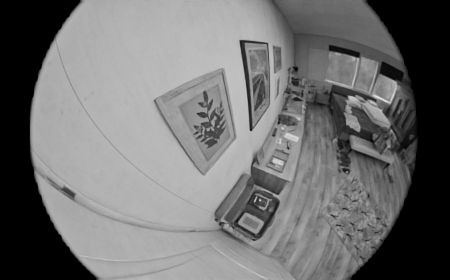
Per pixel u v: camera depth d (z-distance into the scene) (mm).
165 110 252
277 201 1001
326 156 1673
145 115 230
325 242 611
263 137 1254
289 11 782
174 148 332
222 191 749
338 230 629
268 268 401
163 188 325
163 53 209
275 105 1384
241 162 875
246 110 675
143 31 143
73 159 89
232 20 335
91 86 105
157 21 153
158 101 230
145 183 264
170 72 247
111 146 171
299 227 971
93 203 118
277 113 1670
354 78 1757
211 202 661
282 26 1013
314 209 1079
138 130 224
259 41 533
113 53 117
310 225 923
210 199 635
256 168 1117
